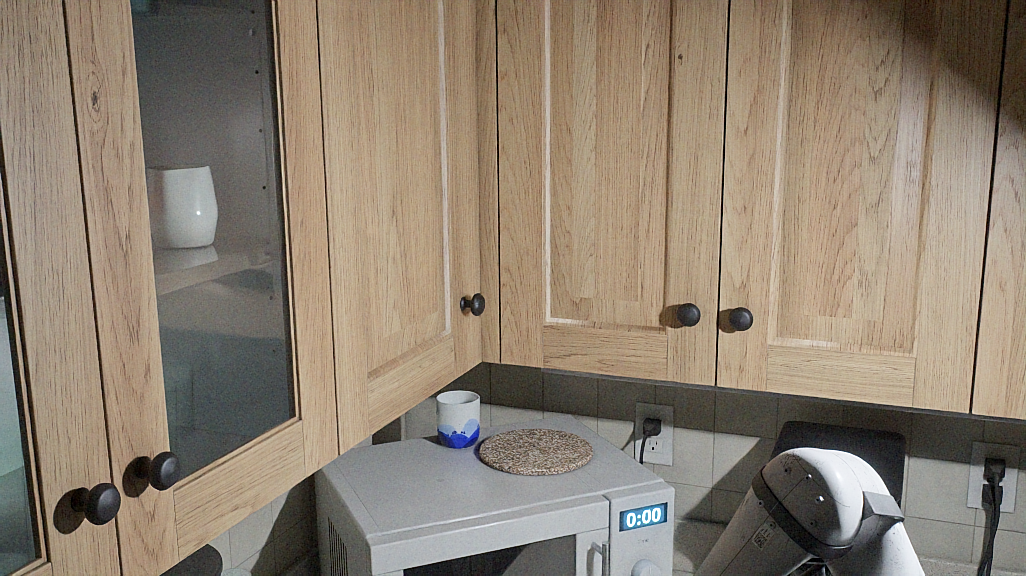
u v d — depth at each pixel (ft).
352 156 3.884
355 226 3.943
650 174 4.699
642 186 4.717
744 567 2.834
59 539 2.659
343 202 3.848
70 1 2.564
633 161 4.705
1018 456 5.280
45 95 2.513
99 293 2.727
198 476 3.189
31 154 2.486
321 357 3.783
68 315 2.633
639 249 4.783
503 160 4.942
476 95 4.925
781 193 4.501
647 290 4.818
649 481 5.139
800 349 4.591
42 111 2.508
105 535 2.813
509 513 4.796
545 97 4.804
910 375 4.435
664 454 6.018
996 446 5.310
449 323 4.837
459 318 4.914
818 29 4.291
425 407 6.593
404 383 4.426
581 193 4.832
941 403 4.410
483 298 4.909
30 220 2.498
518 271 5.033
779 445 5.120
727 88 4.476
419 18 4.317
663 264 4.775
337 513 5.069
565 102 4.779
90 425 2.732
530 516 4.769
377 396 4.208
